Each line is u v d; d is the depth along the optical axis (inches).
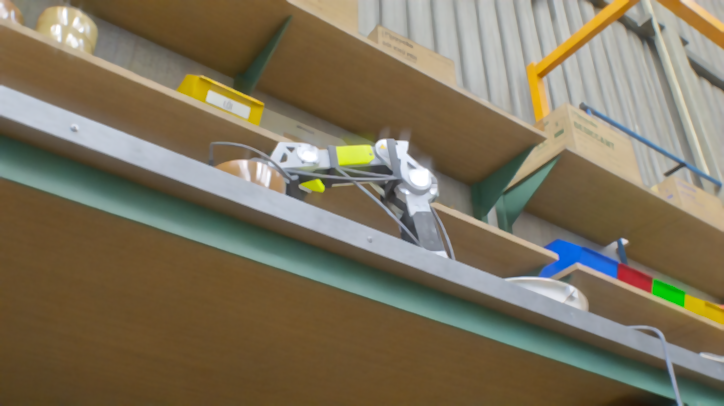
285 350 38.66
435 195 51.39
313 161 48.89
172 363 39.92
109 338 37.36
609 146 92.33
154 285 32.98
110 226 29.13
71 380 41.75
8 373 40.89
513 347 34.80
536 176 87.99
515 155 85.83
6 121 24.11
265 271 32.04
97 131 25.59
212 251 30.68
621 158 92.75
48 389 42.82
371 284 31.20
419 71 74.83
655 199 93.12
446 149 84.87
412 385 42.67
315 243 30.23
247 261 31.35
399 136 82.97
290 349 38.56
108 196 25.85
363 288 30.82
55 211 28.27
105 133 25.74
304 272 29.37
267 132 60.14
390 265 31.69
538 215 95.84
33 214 28.42
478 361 39.96
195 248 30.49
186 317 35.53
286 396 43.94
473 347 38.50
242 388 42.88
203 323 36.06
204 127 58.92
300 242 30.01
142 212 26.34
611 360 38.64
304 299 34.13
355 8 74.71
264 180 30.40
